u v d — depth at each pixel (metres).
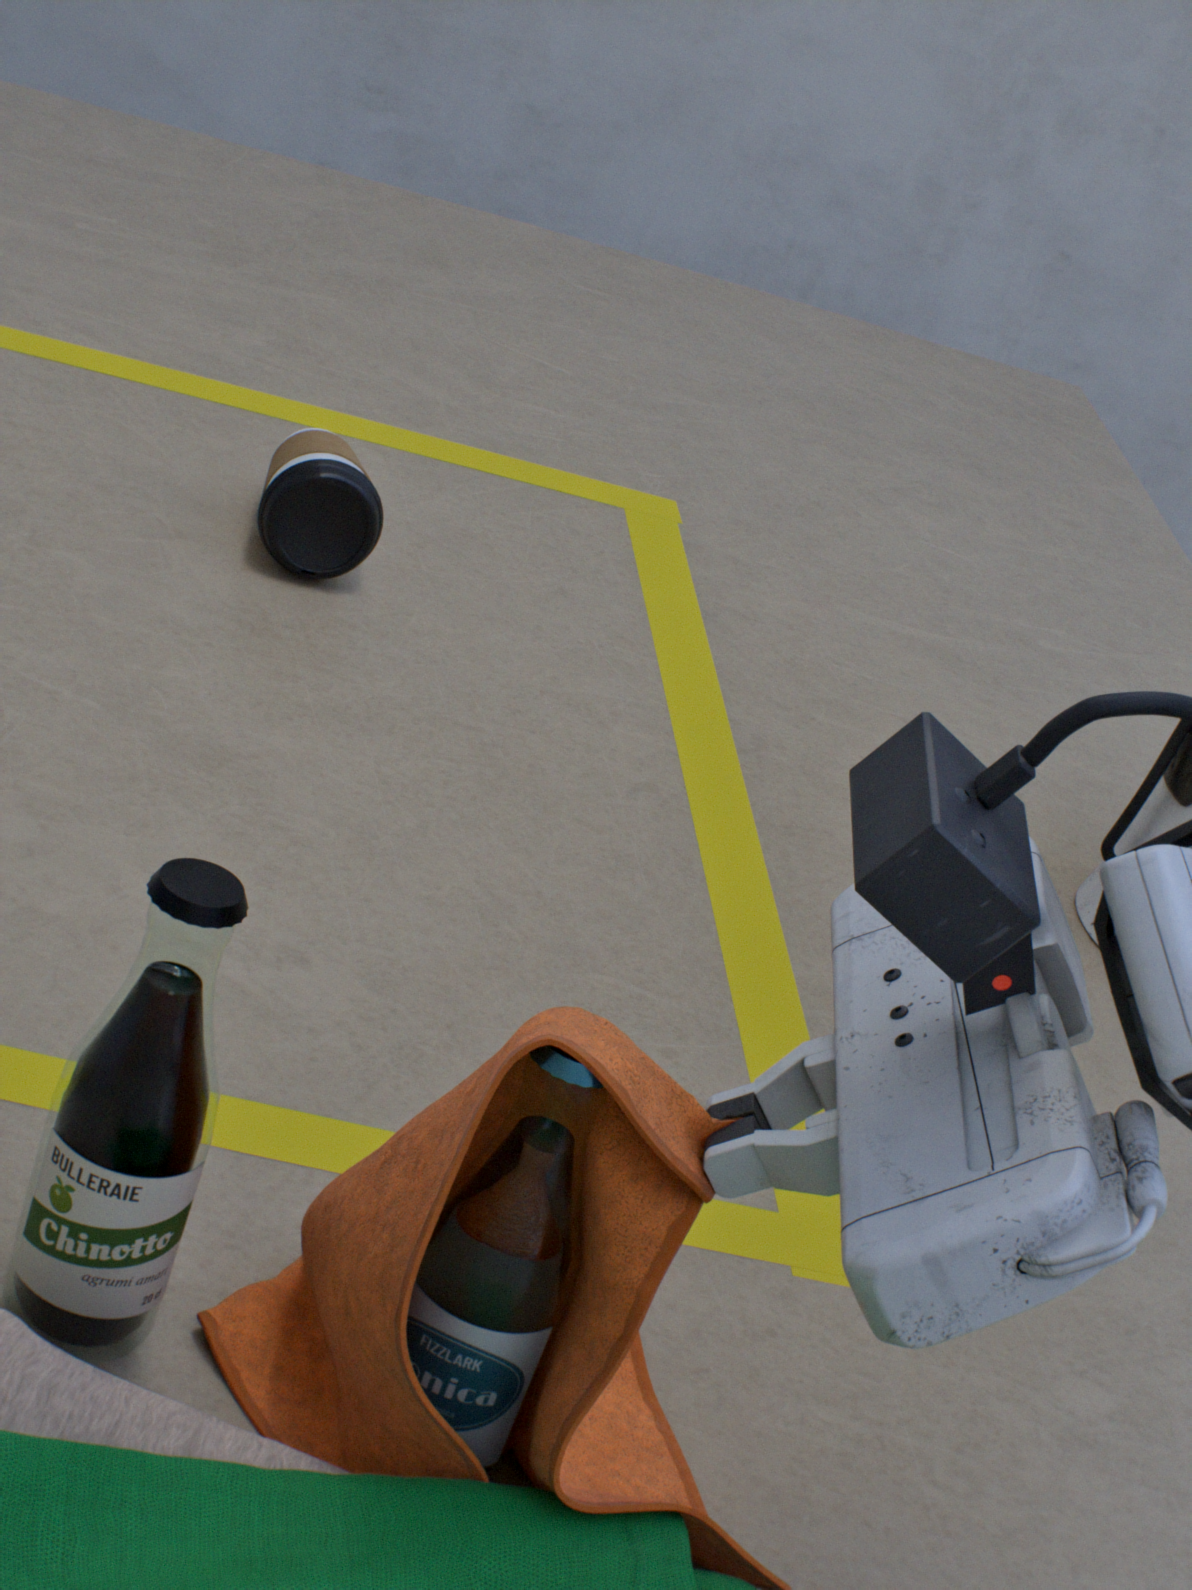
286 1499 0.879
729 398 2.035
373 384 1.835
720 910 1.381
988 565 1.911
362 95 2.450
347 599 1.547
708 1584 0.913
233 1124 1.106
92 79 2.419
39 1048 1.107
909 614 1.789
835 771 1.557
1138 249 2.585
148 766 1.323
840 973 0.925
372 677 1.476
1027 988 0.855
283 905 1.257
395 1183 0.913
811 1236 1.166
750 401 2.044
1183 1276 1.229
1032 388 2.302
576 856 1.381
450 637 1.547
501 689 1.512
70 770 1.297
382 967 1.240
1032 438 2.186
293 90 2.442
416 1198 0.896
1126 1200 0.801
